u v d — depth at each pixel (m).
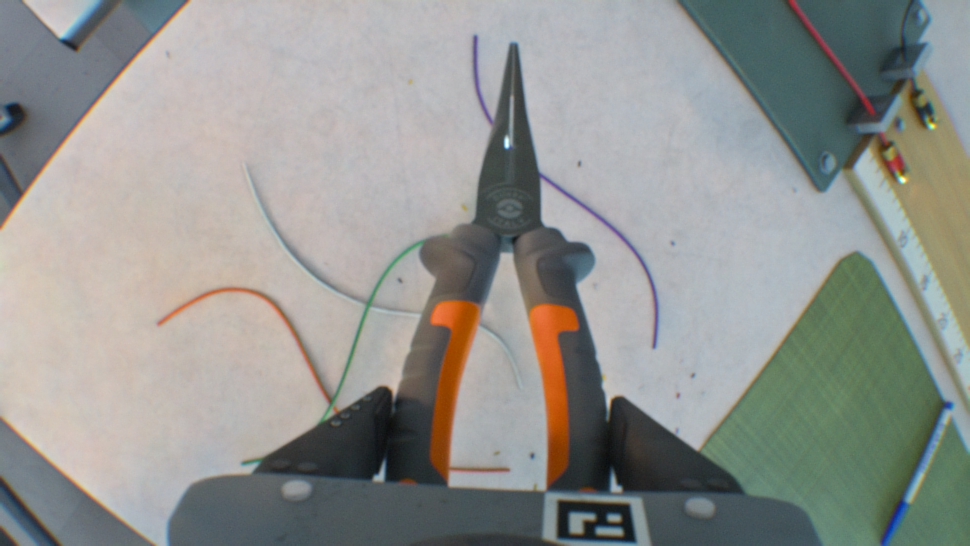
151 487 0.304
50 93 0.937
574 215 0.349
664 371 0.377
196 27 0.283
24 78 0.918
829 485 0.435
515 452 0.357
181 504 0.112
